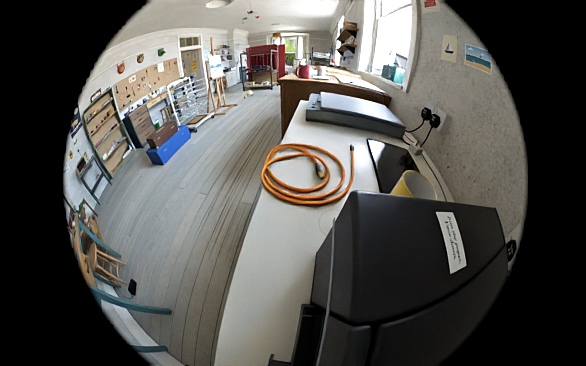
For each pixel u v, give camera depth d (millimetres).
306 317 93
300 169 332
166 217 959
